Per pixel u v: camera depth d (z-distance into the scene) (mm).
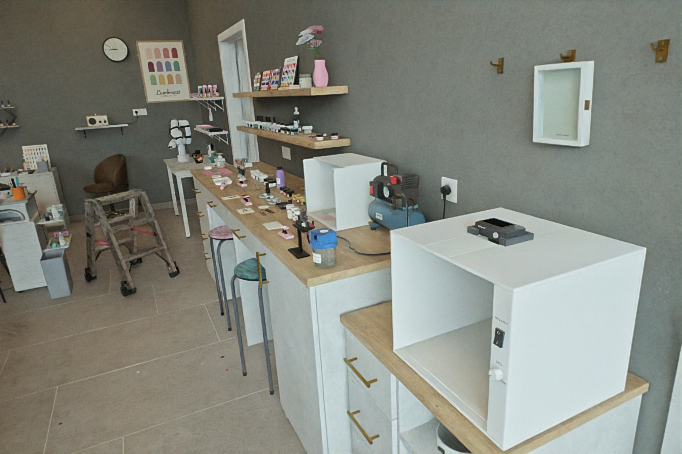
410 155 1850
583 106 1086
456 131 1569
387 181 1738
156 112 6133
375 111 2041
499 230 1028
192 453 1999
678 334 1015
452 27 1495
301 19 2610
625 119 1036
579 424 990
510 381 860
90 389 2485
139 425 2189
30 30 5328
